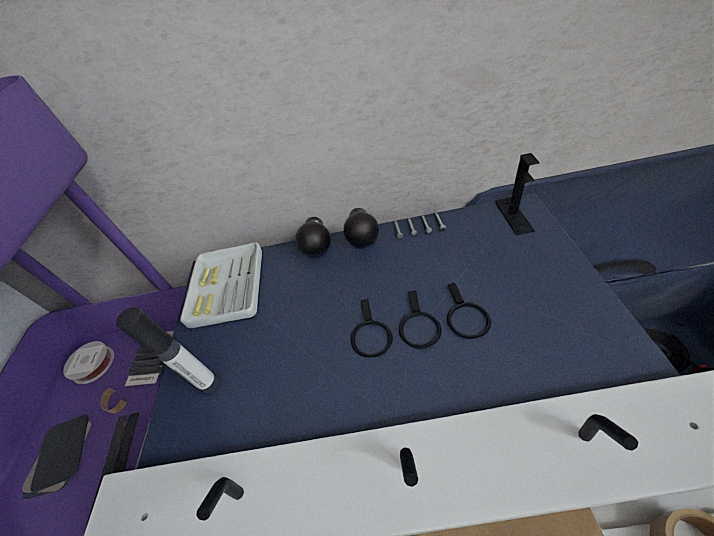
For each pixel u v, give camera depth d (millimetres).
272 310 388
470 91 409
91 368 525
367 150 452
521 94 419
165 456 299
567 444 245
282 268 429
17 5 304
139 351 541
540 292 348
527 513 223
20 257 458
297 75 374
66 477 437
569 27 370
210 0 317
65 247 512
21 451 474
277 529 239
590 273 354
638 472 228
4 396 473
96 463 447
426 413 289
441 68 386
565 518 315
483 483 237
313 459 265
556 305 336
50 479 438
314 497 248
